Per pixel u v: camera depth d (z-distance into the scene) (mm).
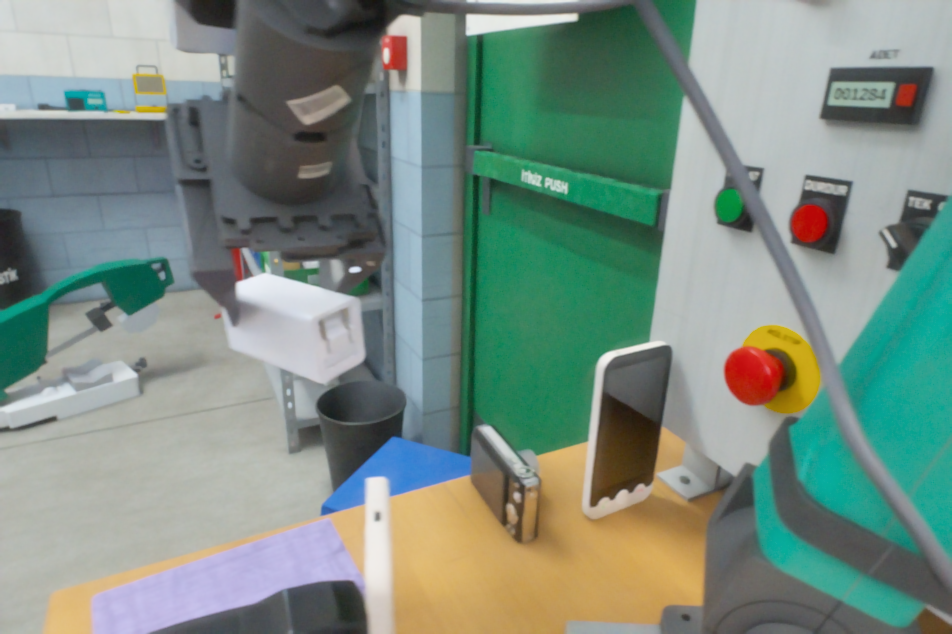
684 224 457
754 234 403
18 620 1419
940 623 412
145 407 2353
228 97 330
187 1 245
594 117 1229
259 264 2331
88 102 2948
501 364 1755
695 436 477
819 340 205
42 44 2987
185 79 3310
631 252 1183
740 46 393
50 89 3058
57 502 1815
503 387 1764
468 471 1277
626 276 1206
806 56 354
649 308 1159
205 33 323
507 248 1629
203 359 2773
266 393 2490
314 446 2138
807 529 211
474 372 1935
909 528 192
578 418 1431
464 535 478
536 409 1606
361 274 358
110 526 1725
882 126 322
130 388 2409
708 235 438
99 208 3323
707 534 289
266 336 367
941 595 199
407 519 494
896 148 318
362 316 2491
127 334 3013
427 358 1912
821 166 355
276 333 360
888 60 315
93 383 2308
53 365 2666
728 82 405
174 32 316
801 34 355
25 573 1553
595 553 464
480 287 1811
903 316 200
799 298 208
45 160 3144
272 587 421
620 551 467
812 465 219
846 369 222
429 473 1266
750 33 385
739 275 418
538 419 1604
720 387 447
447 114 1679
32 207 3184
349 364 371
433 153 1698
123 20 3102
